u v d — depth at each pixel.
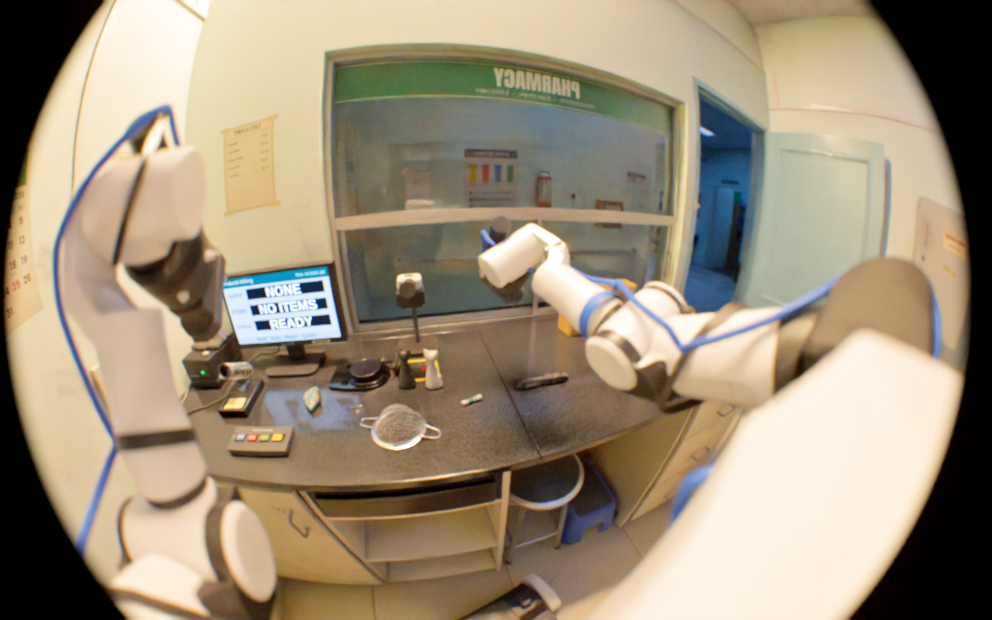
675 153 1.059
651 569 0.051
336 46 0.582
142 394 0.079
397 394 0.685
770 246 1.275
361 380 0.695
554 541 0.984
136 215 0.077
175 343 0.540
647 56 0.806
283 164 0.679
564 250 0.438
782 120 0.981
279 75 0.561
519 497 0.716
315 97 0.632
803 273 1.043
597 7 0.690
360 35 0.588
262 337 0.702
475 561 0.841
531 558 0.910
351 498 0.471
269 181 0.682
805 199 0.943
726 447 0.849
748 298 1.504
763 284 1.365
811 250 0.965
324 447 0.494
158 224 0.092
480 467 0.483
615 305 0.356
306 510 0.445
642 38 0.770
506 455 0.511
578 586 0.747
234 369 0.554
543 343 0.935
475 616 0.559
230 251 0.709
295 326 0.723
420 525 0.770
